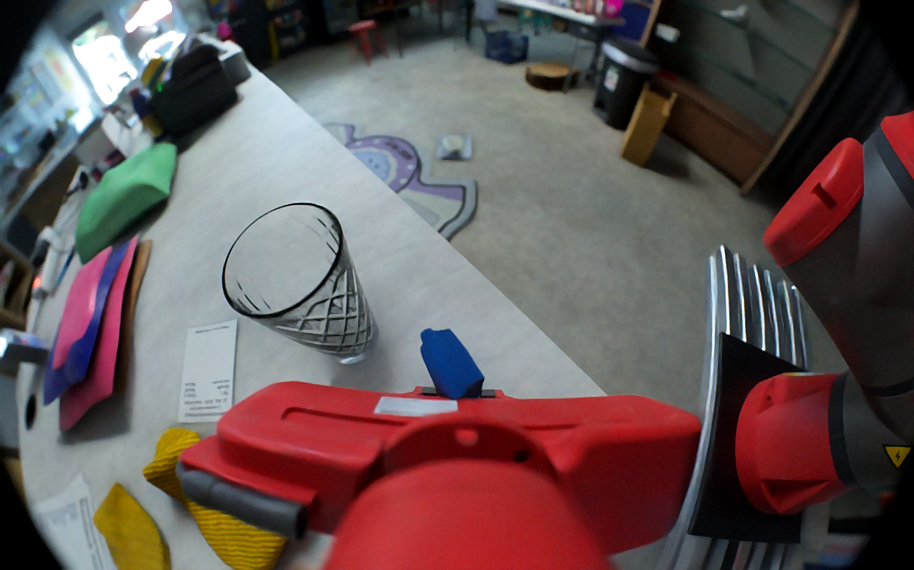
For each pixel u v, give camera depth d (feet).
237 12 8.226
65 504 0.392
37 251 0.918
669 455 0.246
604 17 5.728
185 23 9.431
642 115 4.958
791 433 0.387
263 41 10.120
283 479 0.240
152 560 0.409
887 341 0.165
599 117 6.936
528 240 4.759
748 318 0.741
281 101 1.793
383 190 1.214
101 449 0.589
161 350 0.837
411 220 1.123
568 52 9.895
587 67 9.027
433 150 6.021
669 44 5.785
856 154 0.188
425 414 0.384
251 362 0.836
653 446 0.247
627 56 4.978
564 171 5.666
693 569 0.395
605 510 0.240
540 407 0.425
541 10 6.141
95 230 1.015
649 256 4.591
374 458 0.256
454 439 0.273
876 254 0.171
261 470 0.240
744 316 0.746
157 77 1.325
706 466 0.526
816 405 0.358
